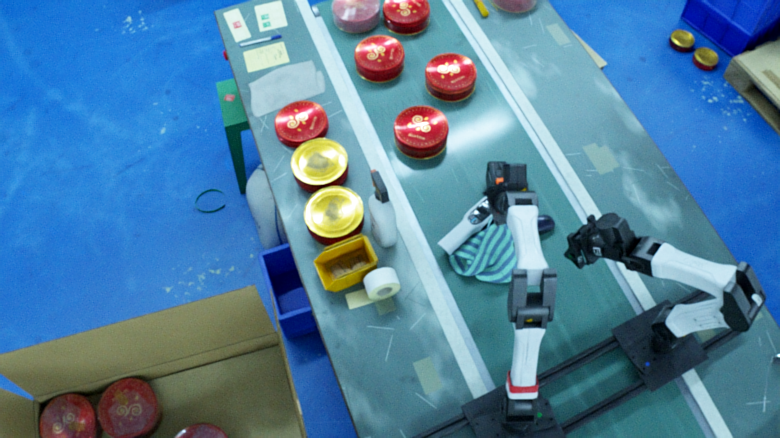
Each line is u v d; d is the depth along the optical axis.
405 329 1.764
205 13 3.548
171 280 2.696
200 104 3.196
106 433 1.712
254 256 2.749
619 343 1.692
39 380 1.627
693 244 1.878
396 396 1.669
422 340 1.747
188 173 2.979
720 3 3.197
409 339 1.749
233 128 2.595
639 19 3.465
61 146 3.085
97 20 3.560
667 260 1.413
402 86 2.220
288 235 1.922
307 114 2.118
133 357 1.673
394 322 1.775
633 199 1.964
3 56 3.445
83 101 3.235
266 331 1.771
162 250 2.771
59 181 2.975
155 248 2.777
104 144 3.083
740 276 1.327
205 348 1.748
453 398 1.663
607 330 1.753
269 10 2.431
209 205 2.886
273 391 1.775
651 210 1.942
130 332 1.570
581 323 1.766
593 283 1.827
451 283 1.838
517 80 2.220
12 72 3.373
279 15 2.414
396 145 2.086
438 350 1.731
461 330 1.768
